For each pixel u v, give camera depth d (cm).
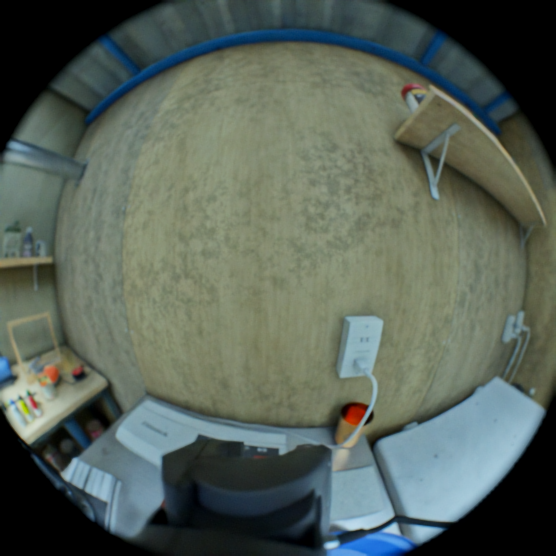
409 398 31.2
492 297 25.5
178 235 31.2
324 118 26.1
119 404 41.9
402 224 27.5
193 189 30.0
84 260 35.1
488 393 16.9
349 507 8.4
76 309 38.4
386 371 30.9
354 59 19.9
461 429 13.7
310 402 32.9
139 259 32.6
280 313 31.2
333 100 24.9
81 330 39.3
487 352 27.1
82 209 33.6
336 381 31.9
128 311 34.5
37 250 23.6
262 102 26.5
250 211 29.7
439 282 27.8
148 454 14.6
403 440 21.4
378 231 28.2
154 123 28.5
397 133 22.8
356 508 7.7
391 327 29.8
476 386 28.6
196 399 35.5
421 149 23.5
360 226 28.5
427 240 27.2
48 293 35.3
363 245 28.8
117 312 35.0
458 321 28.0
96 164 31.3
